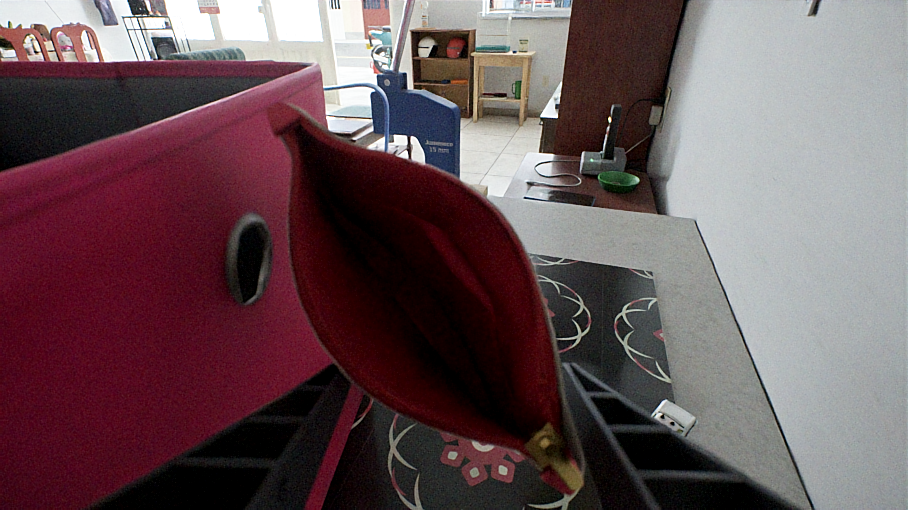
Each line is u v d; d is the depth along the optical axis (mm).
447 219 133
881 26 315
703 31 866
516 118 4797
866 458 262
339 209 202
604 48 1183
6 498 86
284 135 122
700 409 373
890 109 291
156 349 124
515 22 4394
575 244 632
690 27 1001
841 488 279
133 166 110
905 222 262
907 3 292
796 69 437
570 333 456
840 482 281
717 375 407
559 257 600
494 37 4388
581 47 1200
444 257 149
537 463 112
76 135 291
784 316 383
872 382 267
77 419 100
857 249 301
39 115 286
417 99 662
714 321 476
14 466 87
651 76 1182
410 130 692
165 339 128
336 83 5369
